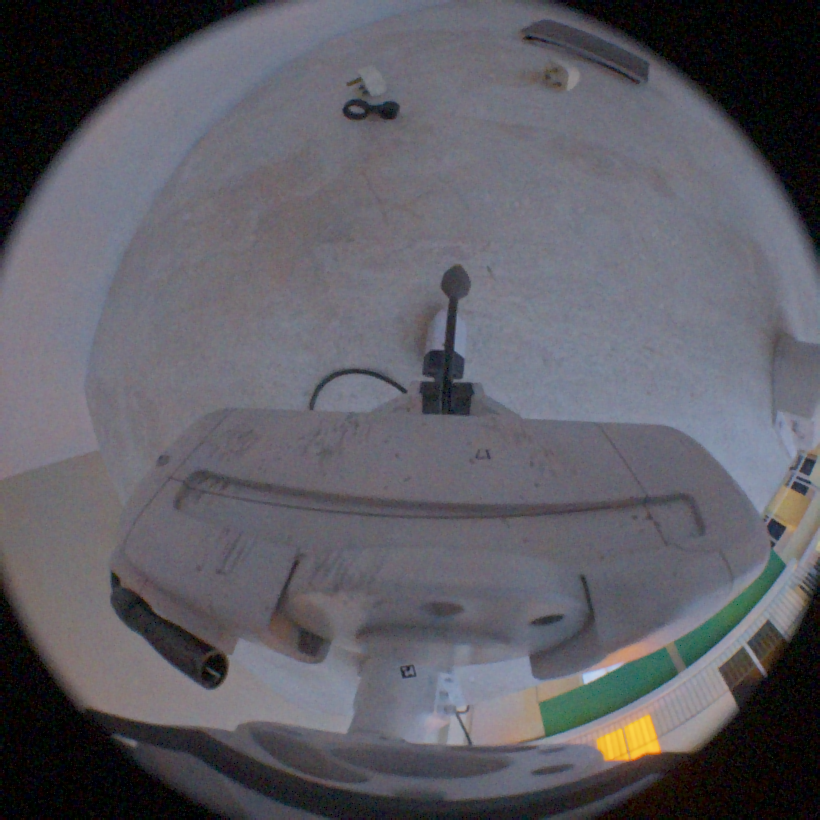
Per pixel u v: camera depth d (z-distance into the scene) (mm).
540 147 191
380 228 247
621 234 194
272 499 61
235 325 298
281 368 292
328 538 52
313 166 246
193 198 291
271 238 272
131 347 368
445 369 124
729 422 187
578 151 180
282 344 287
